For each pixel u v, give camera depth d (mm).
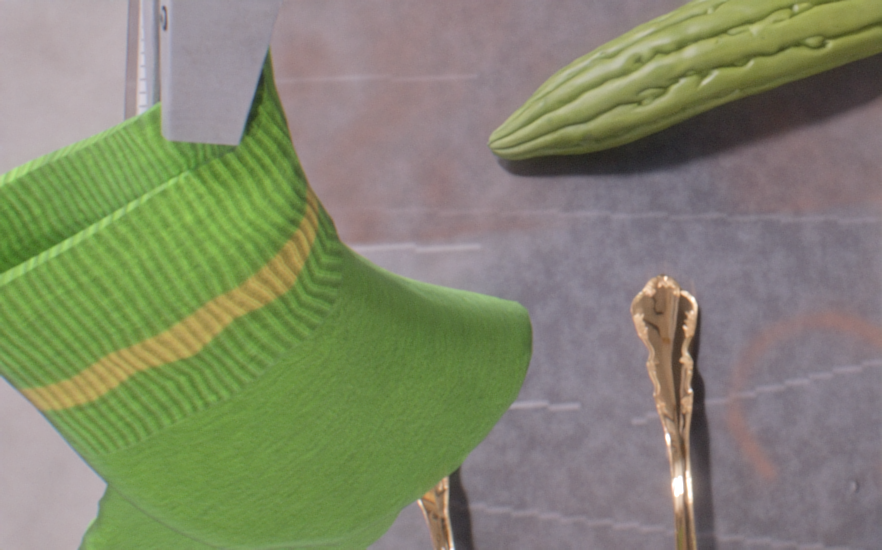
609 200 754
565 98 742
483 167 756
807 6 756
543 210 750
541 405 717
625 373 725
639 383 724
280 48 771
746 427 720
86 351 382
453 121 763
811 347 735
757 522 705
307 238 383
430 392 440
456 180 753
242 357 390
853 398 728
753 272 746
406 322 428
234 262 377
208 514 415
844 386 730
